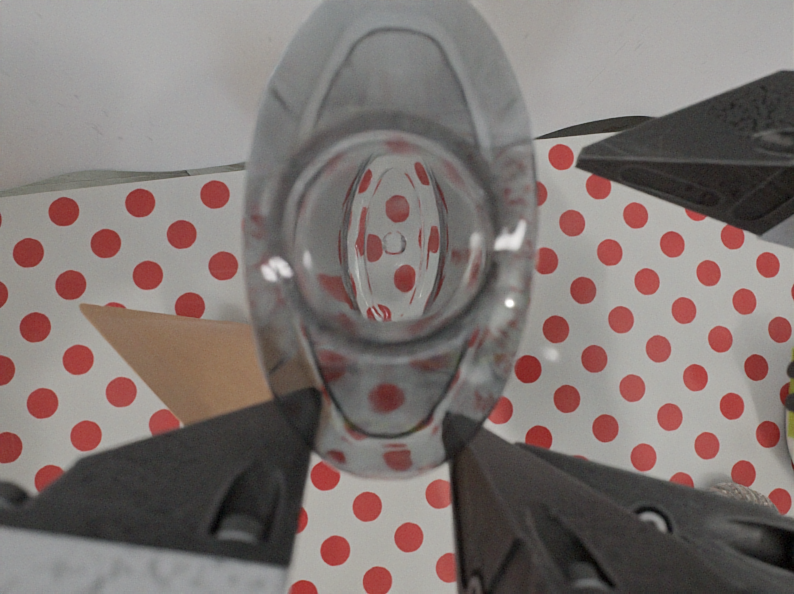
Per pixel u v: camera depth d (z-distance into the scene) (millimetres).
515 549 74
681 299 426
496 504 82
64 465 371
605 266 422
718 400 422
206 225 394
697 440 418
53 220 383
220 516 65
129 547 50
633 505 103
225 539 57
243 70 278
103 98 276
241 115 326
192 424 85
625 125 856
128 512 58
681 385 420
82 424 374
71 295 380
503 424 404
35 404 372
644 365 419
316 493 386
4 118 294
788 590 89
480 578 82
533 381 409
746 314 431
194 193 395
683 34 304
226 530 59
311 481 387
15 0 196
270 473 75
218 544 56
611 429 412
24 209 382
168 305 387
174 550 53
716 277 431
